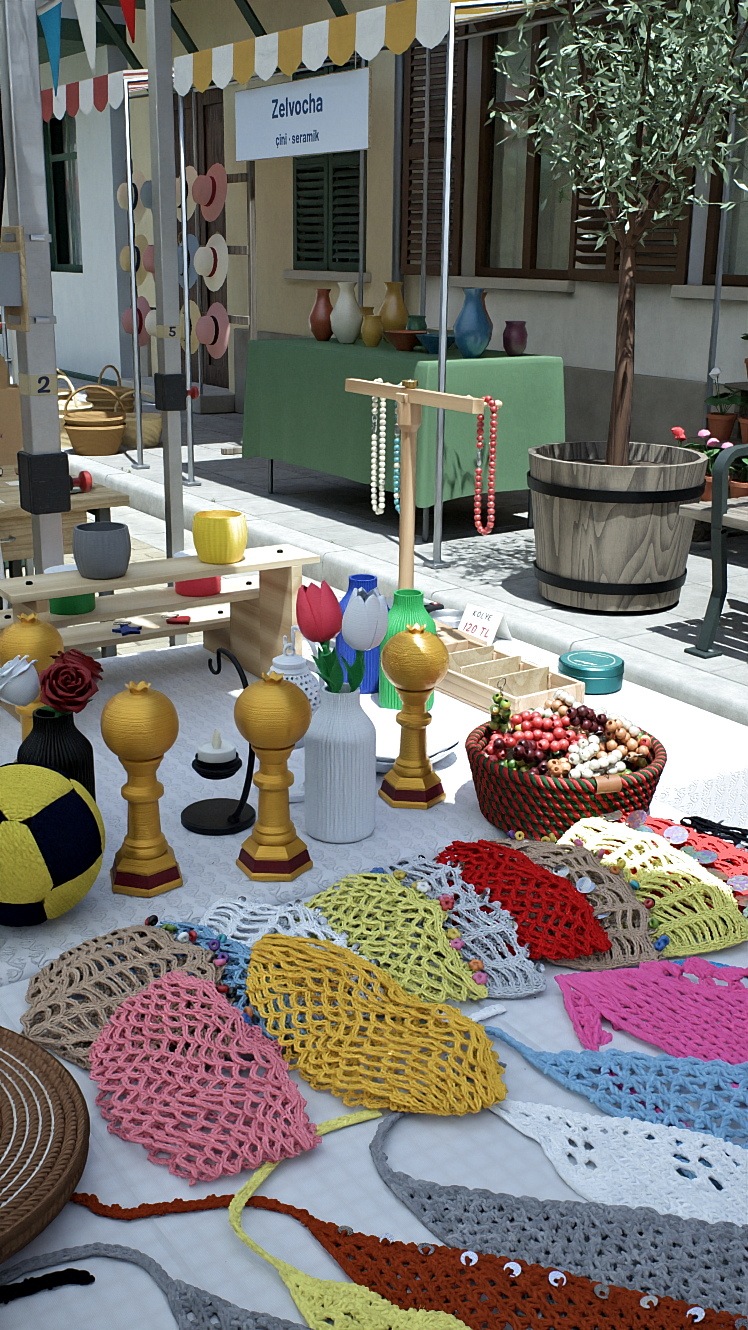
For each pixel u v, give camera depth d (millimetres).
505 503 6524
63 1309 717
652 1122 869
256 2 8904
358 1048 919
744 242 6092
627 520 4369
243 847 1224
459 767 1479
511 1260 742
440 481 5076
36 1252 757
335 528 5875
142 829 1173
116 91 6883
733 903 1120
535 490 4532
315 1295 721
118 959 1007
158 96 2746
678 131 4221
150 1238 769
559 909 1082
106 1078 891
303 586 1282
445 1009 967
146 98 10471
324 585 1267
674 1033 966
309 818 1290
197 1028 925
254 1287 734
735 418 5524
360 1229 778
